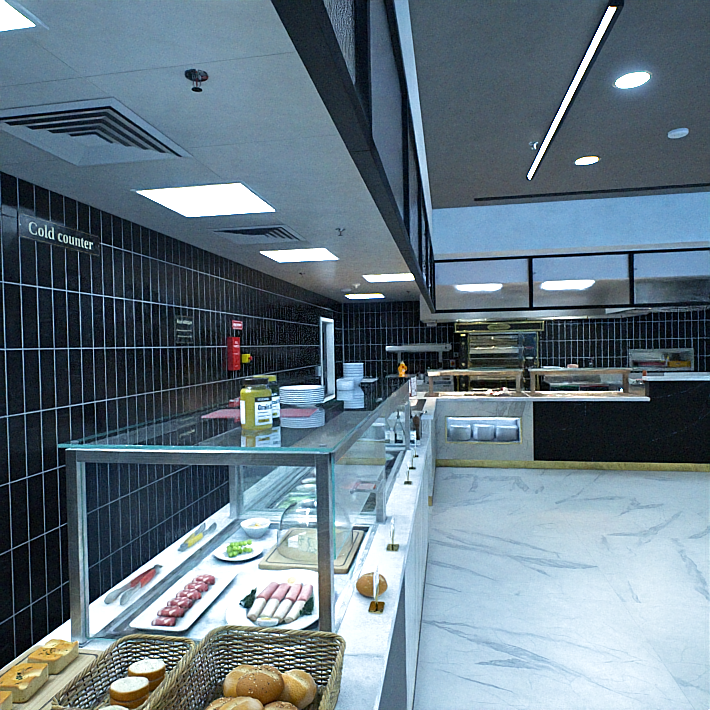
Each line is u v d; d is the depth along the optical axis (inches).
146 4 50.23
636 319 371.07
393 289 313.05
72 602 50.74
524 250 254.99
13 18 51.67
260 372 226.69
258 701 36.94
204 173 99.04
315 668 44.01
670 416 258.44
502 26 111.04
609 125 163.21
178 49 57.88
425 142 174.05
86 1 49.63
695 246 252.58
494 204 253.70
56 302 108.83
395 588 61.44
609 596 133.49
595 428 264.49
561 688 98.45
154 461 48.93
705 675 101.42
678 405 257.71
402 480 110.25
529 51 120.79
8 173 96.92
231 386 196.20
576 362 378.56
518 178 214.20
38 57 58.92
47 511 105.49
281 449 46.39
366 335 404.12
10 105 70.24
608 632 117.03
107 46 57.05
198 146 85.76
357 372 115.36
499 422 285.57
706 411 255.64
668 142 178.25
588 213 247.98
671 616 123.27
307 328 304.09
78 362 115.03
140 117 74.64
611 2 102.54
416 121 126.37
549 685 99.38
